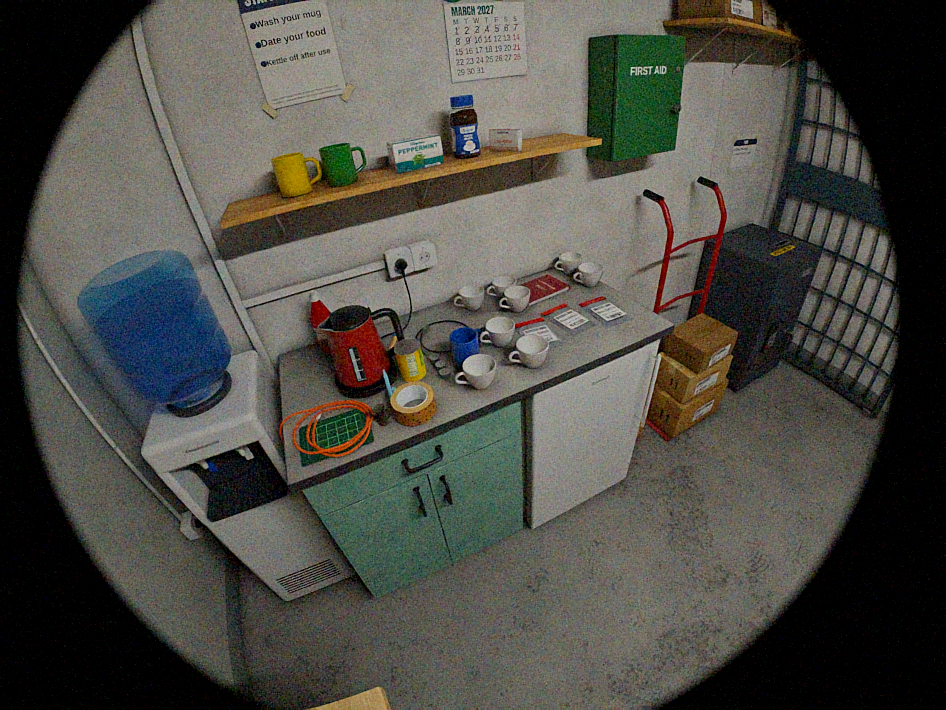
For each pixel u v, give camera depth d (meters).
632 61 1.128
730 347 1.679
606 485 1.602
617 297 1.336
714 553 1.353
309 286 1.190
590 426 1.301
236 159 0.962
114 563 0.797
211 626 1.108
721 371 1.733
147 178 0.890
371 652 1.222
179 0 0.730
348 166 0.953
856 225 1.594
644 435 1.881
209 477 1.087
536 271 1.561
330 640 1.262
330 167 0.940
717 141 1.638
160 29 0.745
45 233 0.820
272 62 0.886
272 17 0.837
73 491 0.761
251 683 1.114
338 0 0.878
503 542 1.528
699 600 1.222
